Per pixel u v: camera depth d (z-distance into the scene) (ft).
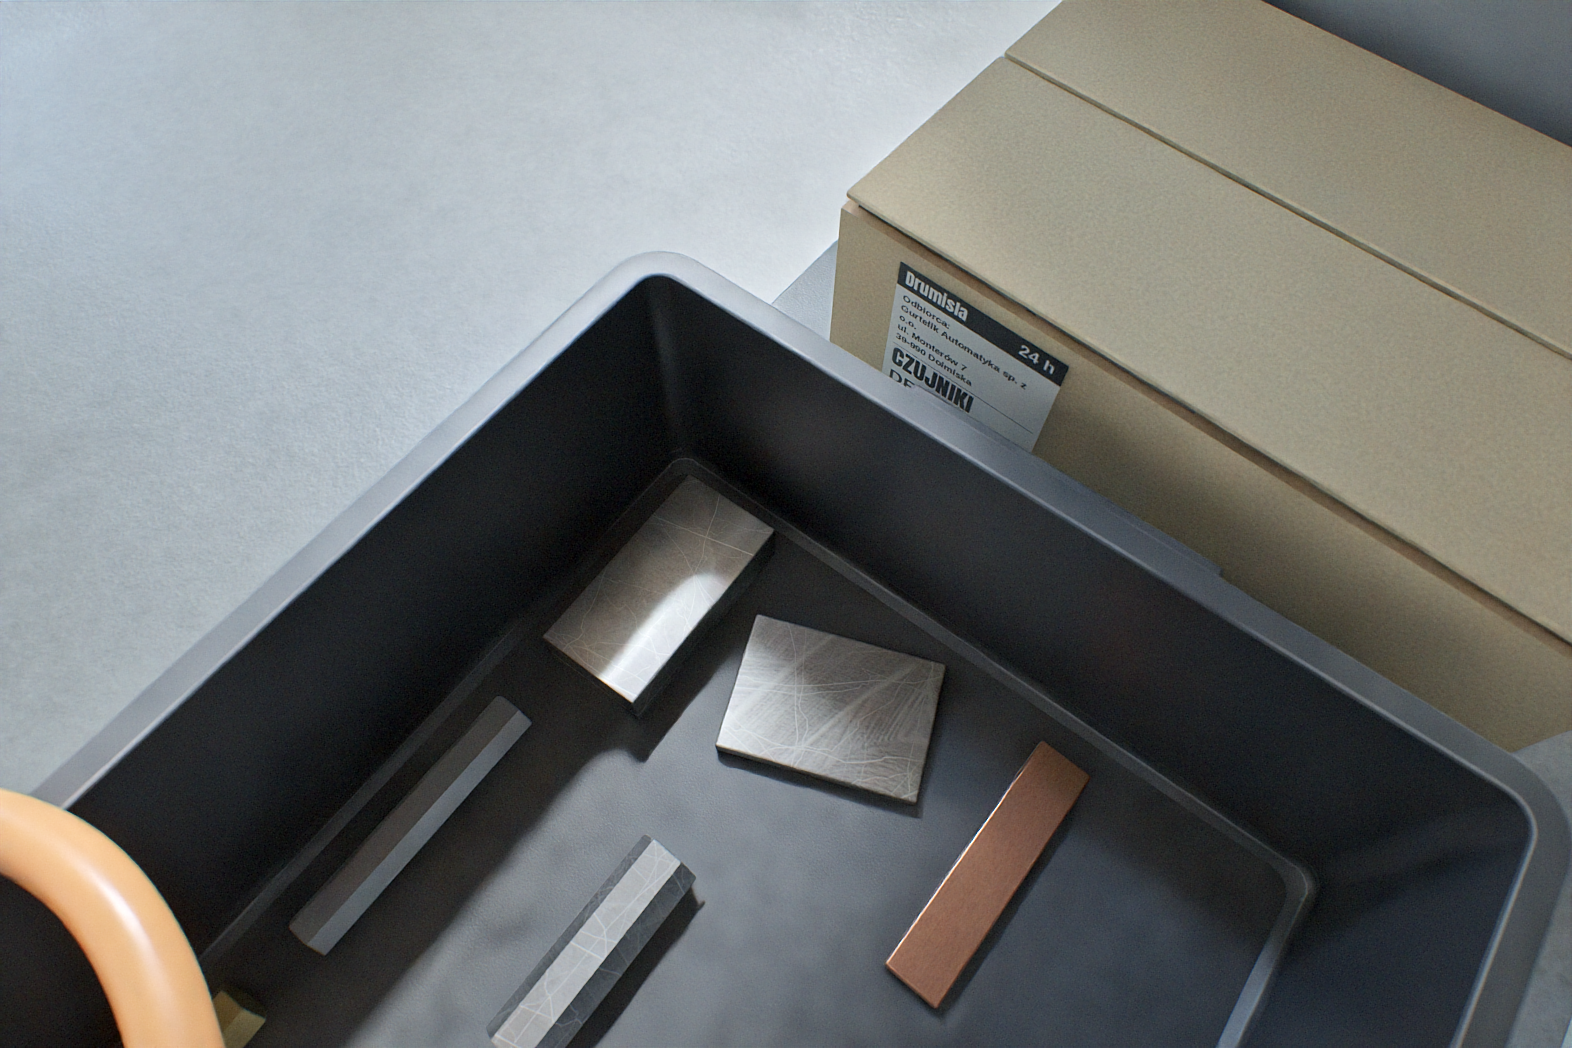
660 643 1.094
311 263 2.287
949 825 1.074
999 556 0.981
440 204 2.382
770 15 2.742
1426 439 0.912
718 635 1.170
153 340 2.173
